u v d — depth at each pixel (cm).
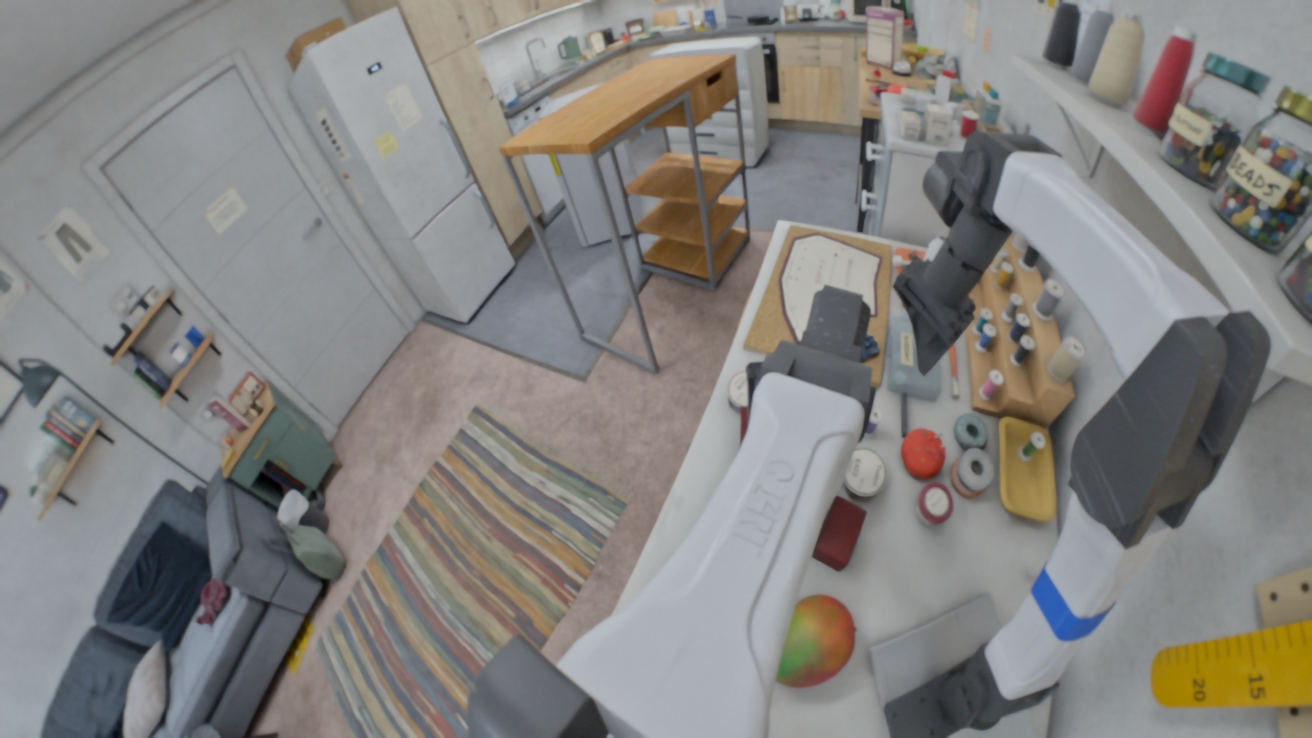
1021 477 39.8
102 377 72.9
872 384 58.0
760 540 12.1
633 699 7.9
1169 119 13.4
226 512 101.9
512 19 218.1
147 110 70.6
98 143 54.7
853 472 48.8
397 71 143.9
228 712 74.9
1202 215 9.2
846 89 243.7
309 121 144.5
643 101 113.0
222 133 107.7
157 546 79.8
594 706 8.3
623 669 8.6
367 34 122.9
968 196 25.0
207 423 126.2
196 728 56.4
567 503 140.8
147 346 93.3
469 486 155.7
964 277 30.0
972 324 57.2
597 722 9.0
